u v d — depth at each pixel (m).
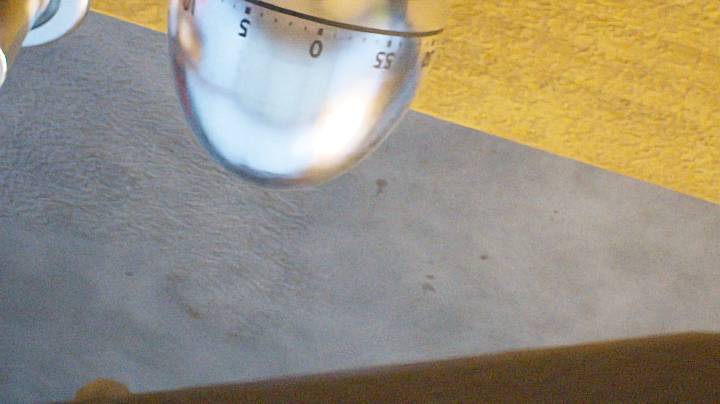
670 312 1.956
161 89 1.906
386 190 1.930
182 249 2.070
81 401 0.069
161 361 2.219
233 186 1.980
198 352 2.191
